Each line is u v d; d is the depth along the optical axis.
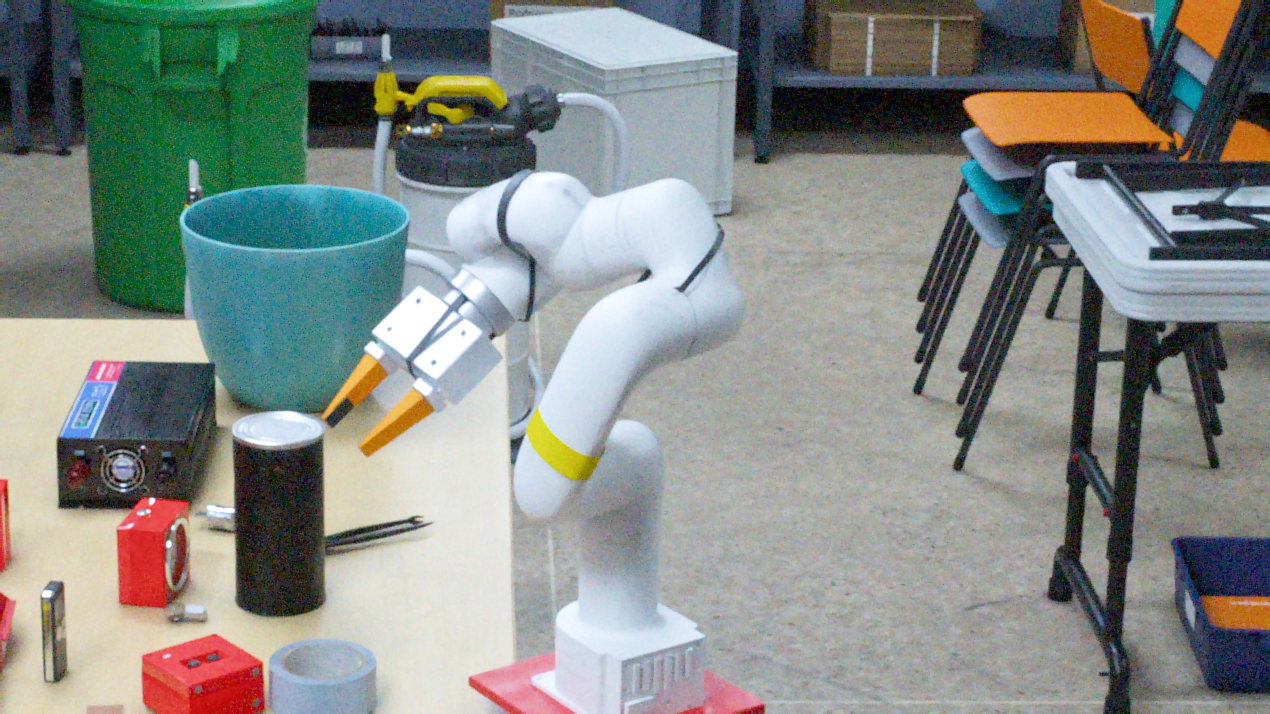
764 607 5.098
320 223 3.914
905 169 7.937
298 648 2.967
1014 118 5.783
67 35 7.768
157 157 6.442
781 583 5.201
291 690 2.897
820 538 5.406
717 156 7.402
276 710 2.921
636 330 2.623
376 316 3.723
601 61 7.210
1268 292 4.424
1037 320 6.692
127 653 3.052
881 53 7.964
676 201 2.694
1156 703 4.767
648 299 2.642
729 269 2.716
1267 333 6.643
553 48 7.339
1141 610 5.127
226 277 3.662
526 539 5.366
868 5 8.075
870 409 6.088
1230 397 6.217
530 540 5.362
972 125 8.423
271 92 6.475
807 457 5.809
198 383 3.606
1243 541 5.132
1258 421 6.077
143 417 3.489
